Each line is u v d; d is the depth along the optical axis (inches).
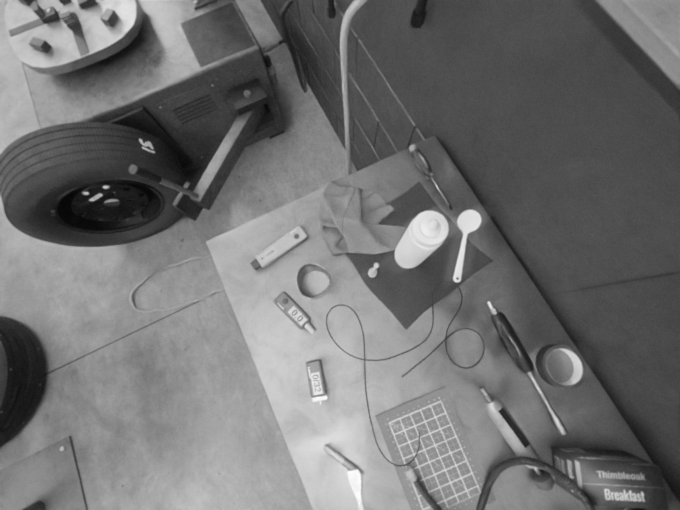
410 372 27.61
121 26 49.01
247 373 61.75
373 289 29.48
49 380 62.81
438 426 26.38
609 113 17.31
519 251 30.11
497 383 27.13
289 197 70.76
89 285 67.38
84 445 59.62
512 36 20.65
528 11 18.93
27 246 70.15
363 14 37.38
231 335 63.68
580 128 19.20
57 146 43.97
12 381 56.00
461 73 26.57
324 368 27.96
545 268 27.78
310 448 26.42
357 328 28.71
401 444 26.15
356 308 29.16
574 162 20.59
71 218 55.54
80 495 57.28
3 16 87.57
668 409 22.44
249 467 57.67
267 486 56.81
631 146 17.03
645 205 17.72
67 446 59.39
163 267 67.18
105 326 65.07
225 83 55.17
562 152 21.07
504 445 25.95
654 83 14.90
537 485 24.42
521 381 27.10
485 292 29.09
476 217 30.12
